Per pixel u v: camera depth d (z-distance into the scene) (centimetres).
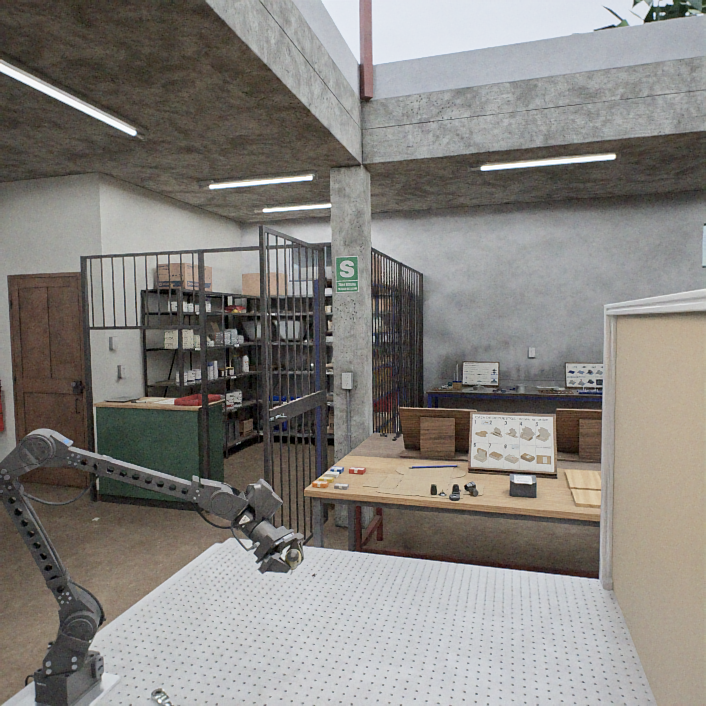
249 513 124.5
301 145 428.0
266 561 117.4
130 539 399.4
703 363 86.2
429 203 644.6
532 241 647.5
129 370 537.9
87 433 518.8
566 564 350.4
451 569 173.7
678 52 334.6
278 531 123.7
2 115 360.0
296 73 274.9
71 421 524.8
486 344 670.5
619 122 346.3
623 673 121.8
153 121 373.8
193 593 160.2
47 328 524.3
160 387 585.6
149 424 462.5
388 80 386.1
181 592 160.8
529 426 290.3
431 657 128.4
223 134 401.1
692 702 90.2
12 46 271.3
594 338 635.1
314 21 299.2
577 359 641.8
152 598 157.5
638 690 116.2
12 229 528.4
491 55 365.5
